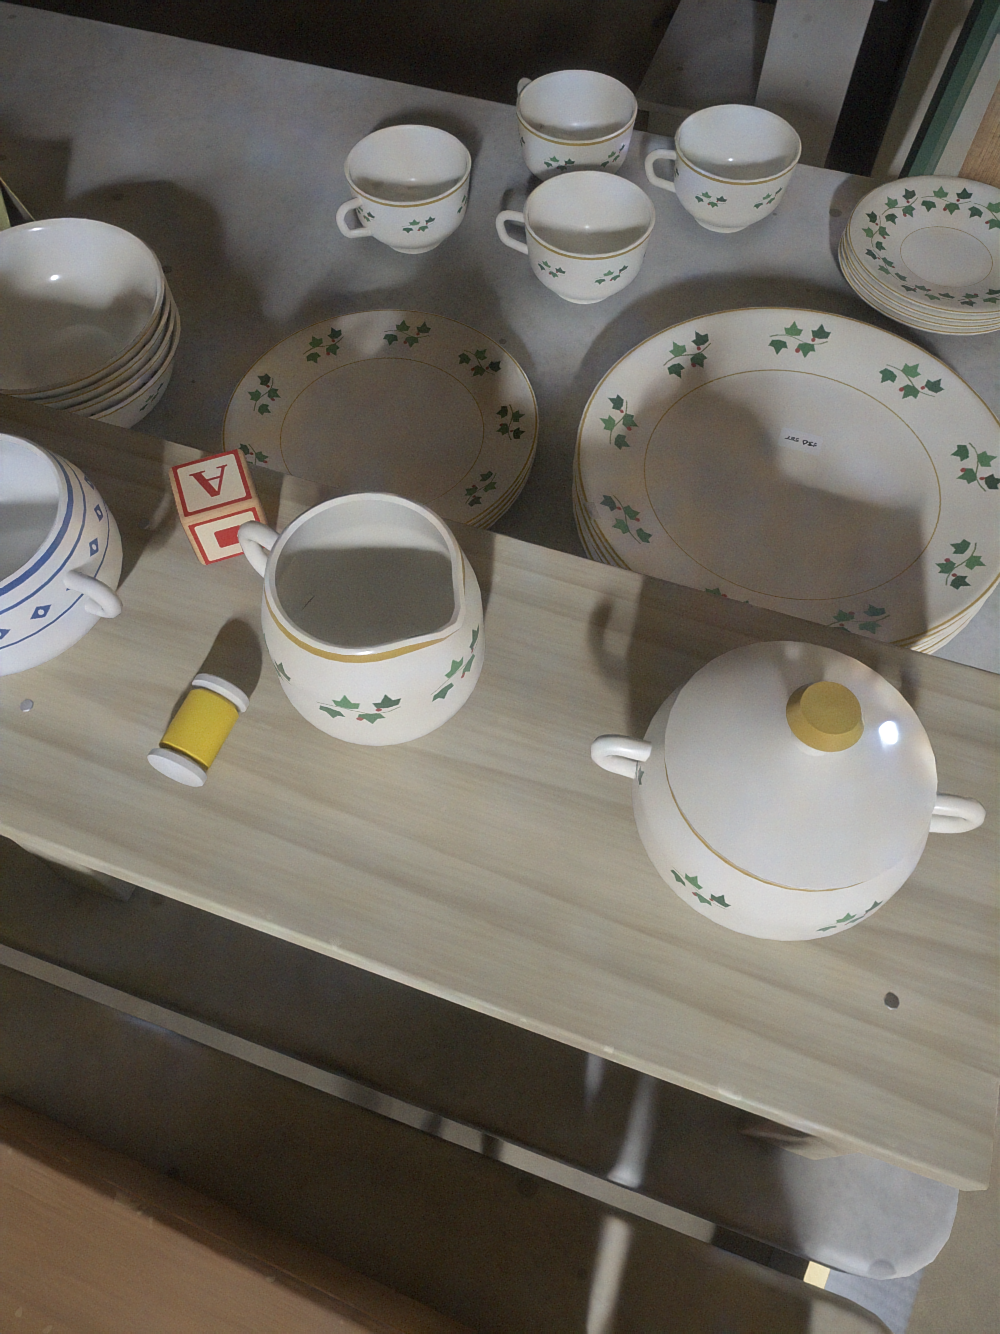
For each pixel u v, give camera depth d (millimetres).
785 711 323
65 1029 488
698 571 563
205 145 824
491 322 721
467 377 659
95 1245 339
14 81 871
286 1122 467
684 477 600
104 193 796
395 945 368
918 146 1348
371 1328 327
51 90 864
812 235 762
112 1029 488
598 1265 438
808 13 1521
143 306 651
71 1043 485
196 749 385
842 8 1500
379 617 424
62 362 650
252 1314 329
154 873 382
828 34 1537
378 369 667
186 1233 341
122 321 659
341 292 738
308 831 389
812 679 333
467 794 396
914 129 1529
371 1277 437
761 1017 354
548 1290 434
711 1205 450
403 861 383
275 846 386
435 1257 440
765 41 1773
